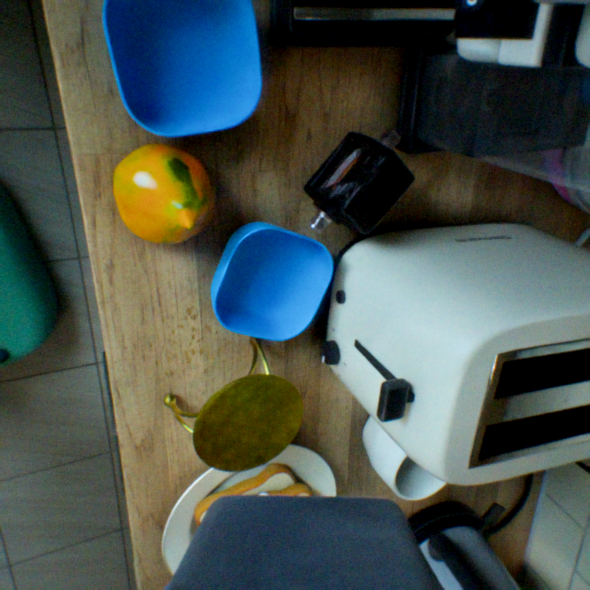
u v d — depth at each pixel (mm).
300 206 494
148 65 397
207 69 413
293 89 449
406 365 422
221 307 484
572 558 815
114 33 374
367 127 488
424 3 442
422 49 442
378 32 411
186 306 491
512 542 874
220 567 65
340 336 517
